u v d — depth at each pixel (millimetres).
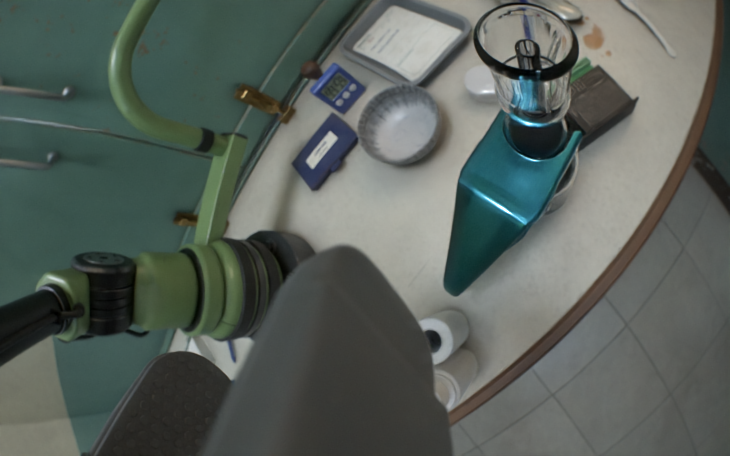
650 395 601
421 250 336
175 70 315
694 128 112
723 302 386
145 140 367
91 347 623
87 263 222
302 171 435
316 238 434
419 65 320
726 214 361
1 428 480
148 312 279
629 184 186
